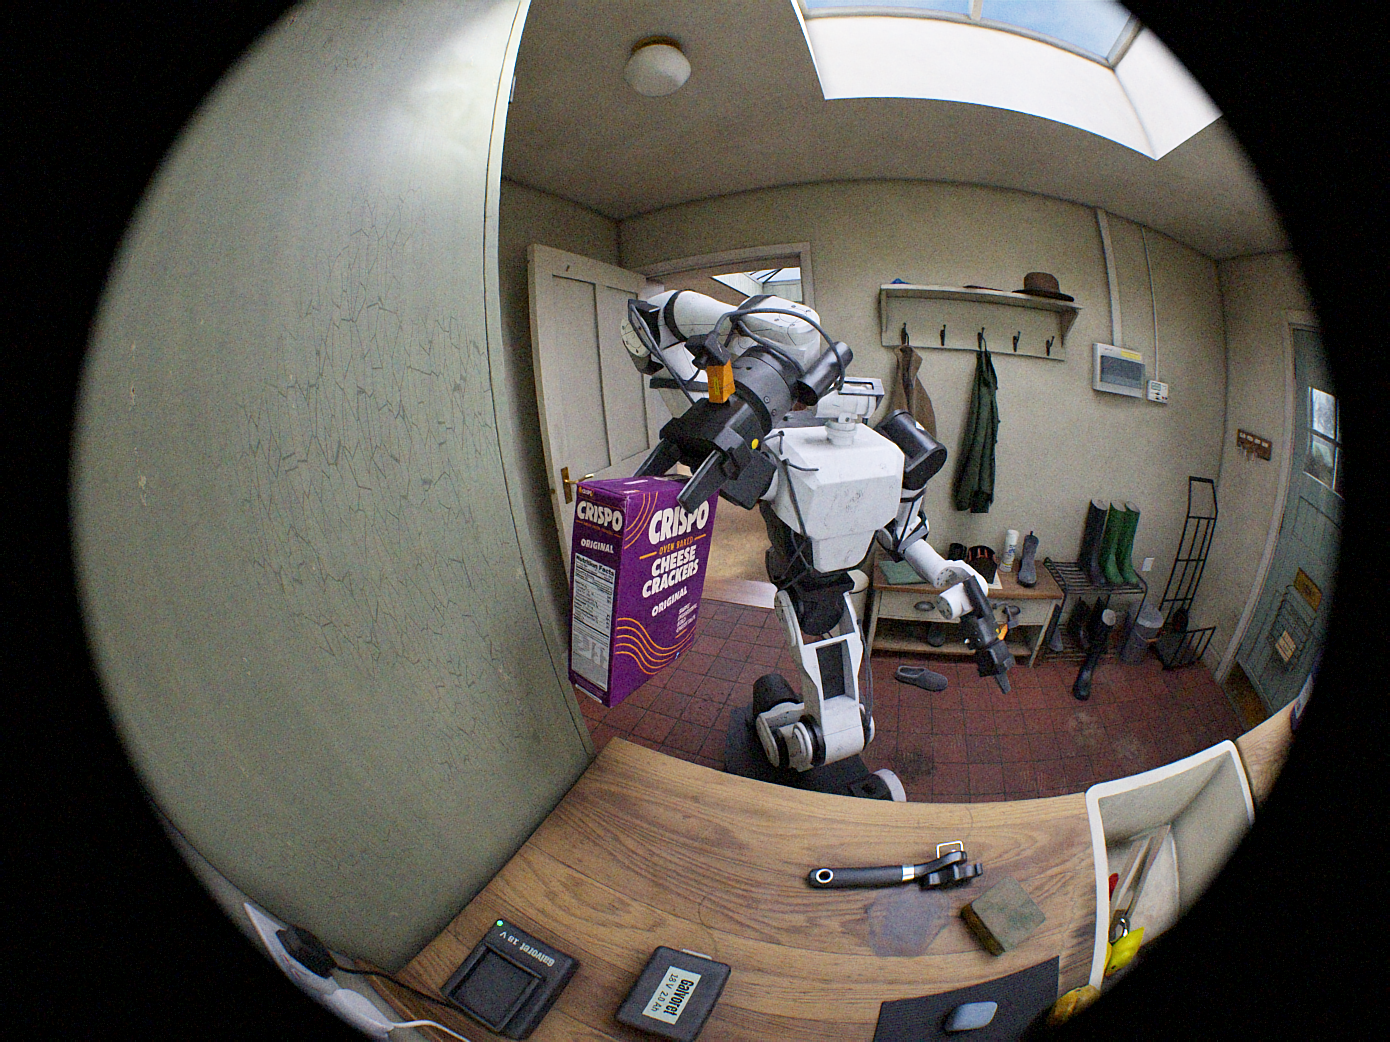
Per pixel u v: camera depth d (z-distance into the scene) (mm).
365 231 188
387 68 117
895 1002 109
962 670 1632
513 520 391
